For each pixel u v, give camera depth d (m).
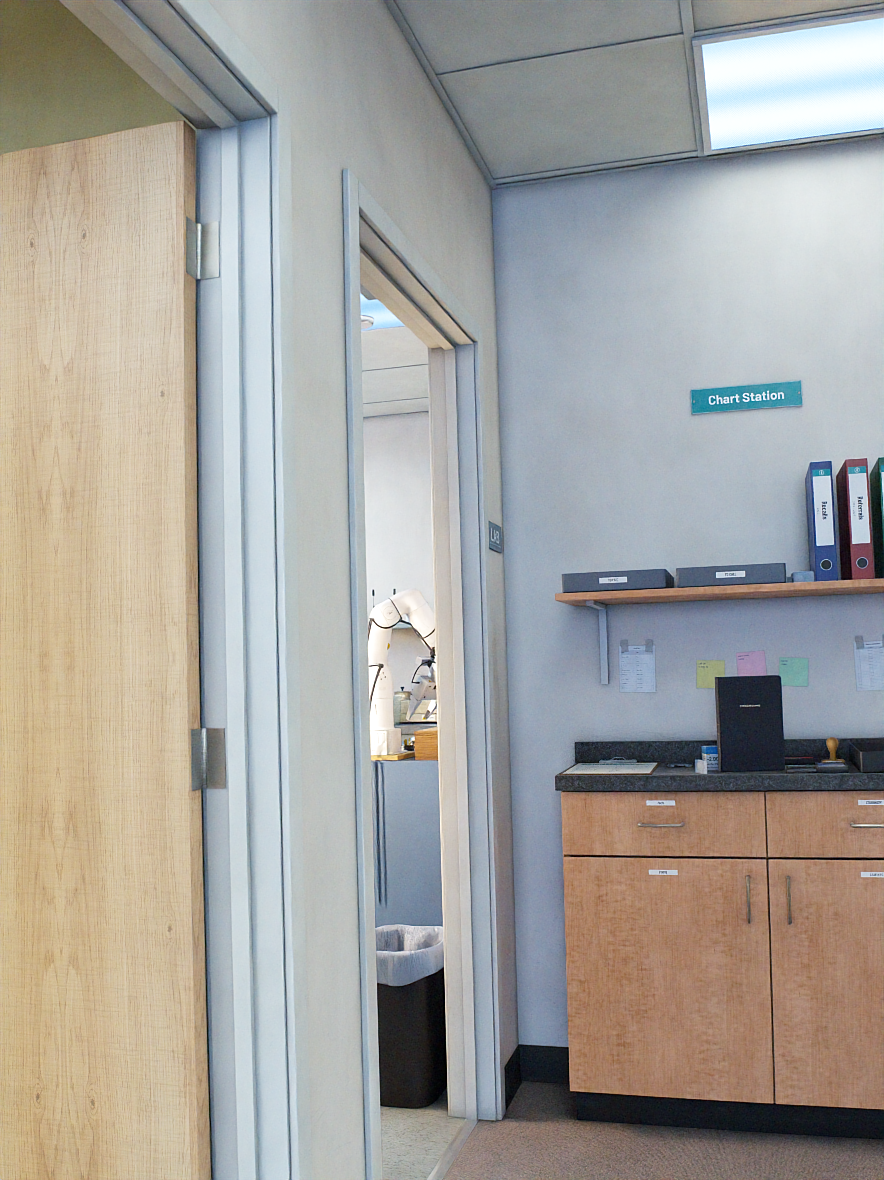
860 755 2.582
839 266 2.981
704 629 3.029
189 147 1.700
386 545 6.155
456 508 2.918
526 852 3.130
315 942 1.733
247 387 1.678
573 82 2.670
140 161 1.700
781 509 2.990
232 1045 1.626
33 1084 1.659
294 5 1.814
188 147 1.697
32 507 1.714
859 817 2.578
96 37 1.946
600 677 3.101
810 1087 2.572
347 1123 1.824
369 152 2.167
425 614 3.509
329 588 1.862
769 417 3.012
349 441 1.974
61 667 1.685
